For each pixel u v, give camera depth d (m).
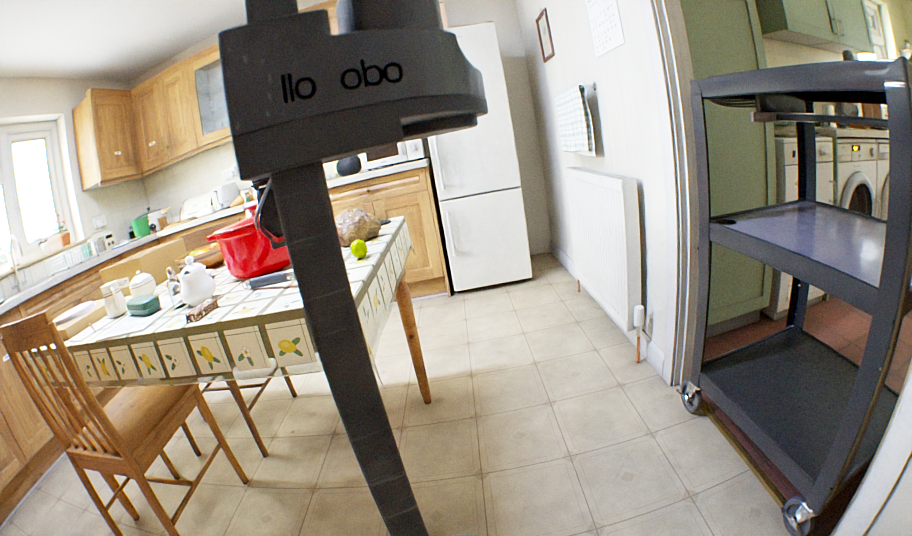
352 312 0.275
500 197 2.481
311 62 0.213
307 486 1.187
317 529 1.000
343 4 0.240
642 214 1.435
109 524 0.744
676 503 0.853
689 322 1.238
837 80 0.400
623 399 1.347
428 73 0.251
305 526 1.011
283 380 1.943
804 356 0.945
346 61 0.222
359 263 0.877
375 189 2.478
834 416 0.673
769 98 0.839
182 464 1.297
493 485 1.103
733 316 1.462
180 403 0.964
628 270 1.468
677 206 1.138
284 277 0.790
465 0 2.653
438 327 2.271
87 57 1.757
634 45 1.166
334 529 0.999
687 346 1.266
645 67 1.139
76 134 1.975
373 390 0.293
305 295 0.258
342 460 1.308
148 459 0.765
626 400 1.336
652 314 1.473
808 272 0.580
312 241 0.253
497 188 2.465
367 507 1.081
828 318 1.337
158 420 0.856
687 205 1.128
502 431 1.339
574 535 0.863
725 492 0.816
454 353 1.950
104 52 1.860
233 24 2.571
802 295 1.065
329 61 0.218
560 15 1.804
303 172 0.242
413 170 2.450
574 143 1.869
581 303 2.205
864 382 0.420
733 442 0.967
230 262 0.916
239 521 1.020
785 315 1.492
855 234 0.630
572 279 2.576
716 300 1.444
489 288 2.712
